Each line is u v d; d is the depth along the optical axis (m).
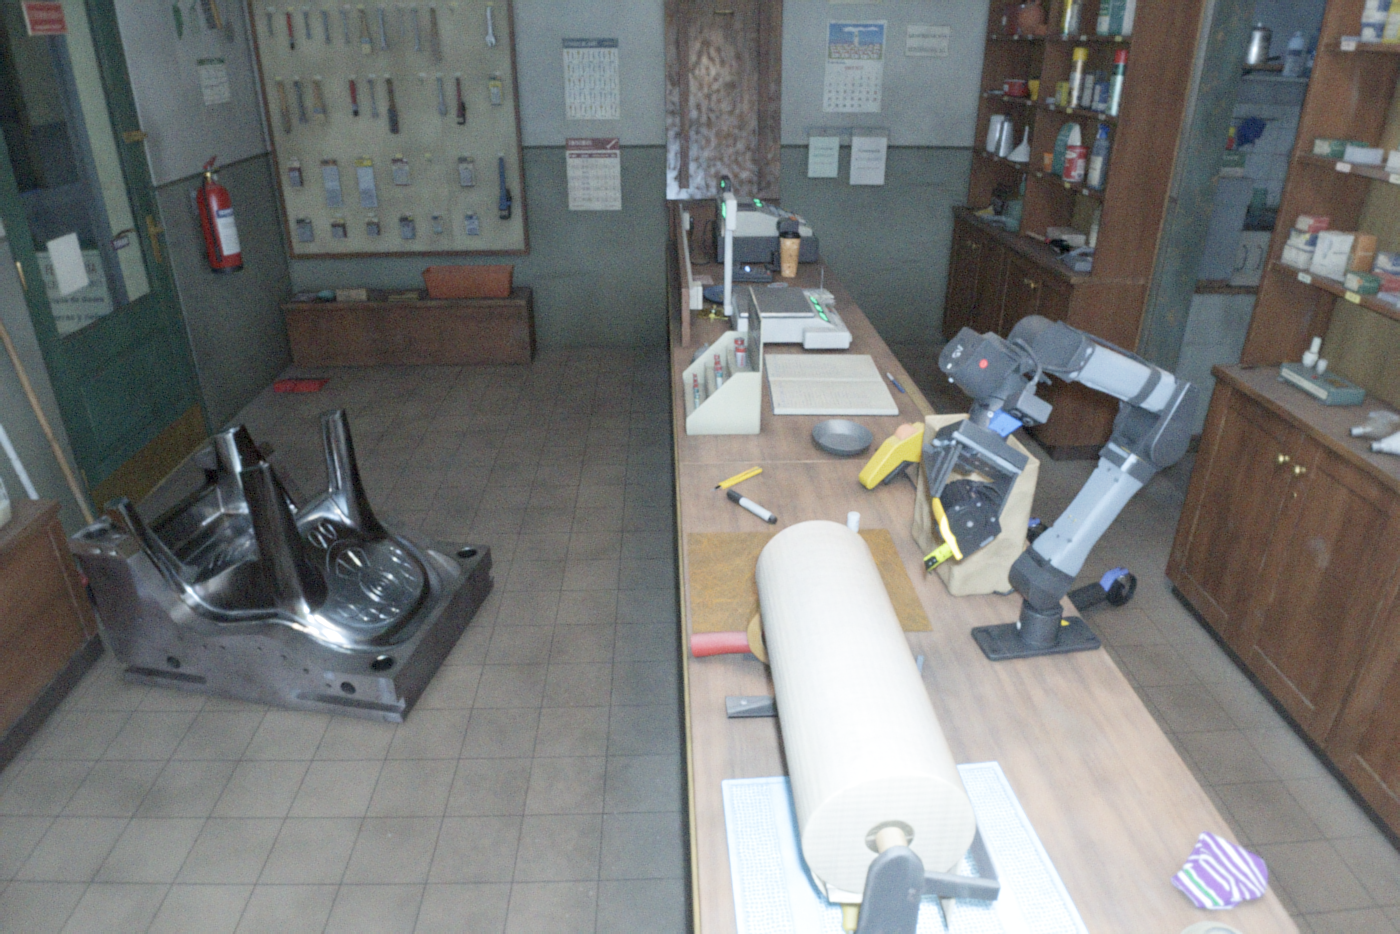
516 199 5.035
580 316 5.385
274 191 4.972
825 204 5.154
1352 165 2.205
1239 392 2.610
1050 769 1.111
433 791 2.260
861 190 5.127
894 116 4.954
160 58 3.770
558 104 4.851
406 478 3.865
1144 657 2.753
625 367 5.150
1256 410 2.532
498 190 5.009
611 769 2.337
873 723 0.734
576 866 2.056
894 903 0.703
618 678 2.672
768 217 3.499
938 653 1.326
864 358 2.500
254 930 1.881
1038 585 1.265
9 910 1.893
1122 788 1.080
